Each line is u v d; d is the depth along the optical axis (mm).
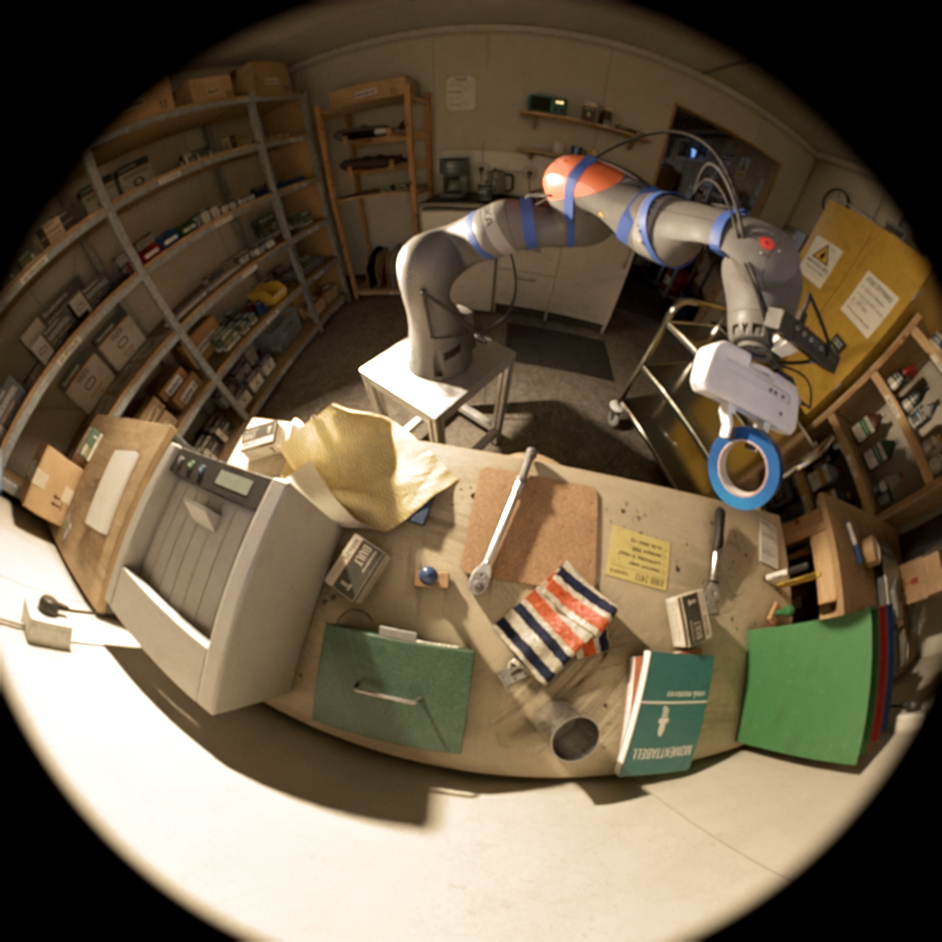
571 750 307
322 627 441
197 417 1392
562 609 458
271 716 345
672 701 345
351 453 589
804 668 234
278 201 979
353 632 388
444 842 166
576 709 349
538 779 339
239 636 260
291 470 580
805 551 854
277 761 230
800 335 155
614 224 335
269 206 1228
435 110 942
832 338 609
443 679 363
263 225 1170
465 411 1453
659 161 955
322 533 444
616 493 574
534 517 543
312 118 870
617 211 308
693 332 958
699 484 1241
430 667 370
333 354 1868
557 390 1722
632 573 496
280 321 1880
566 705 365
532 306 1977
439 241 553
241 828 89
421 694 351
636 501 566
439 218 1411
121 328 620
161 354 753
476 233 493
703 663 371
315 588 444
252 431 571
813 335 146
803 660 245
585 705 389
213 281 950
